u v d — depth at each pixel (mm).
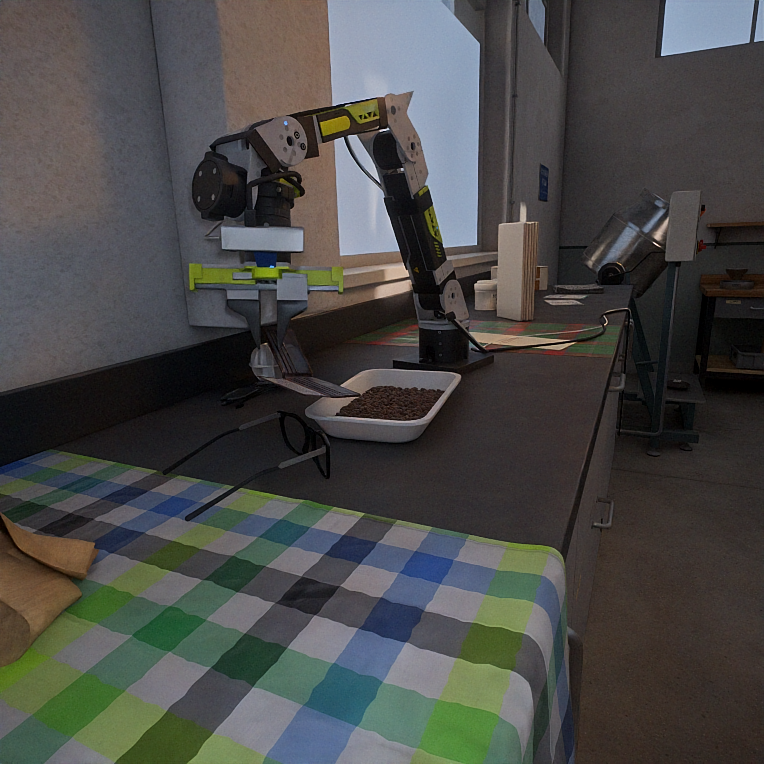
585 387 858
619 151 4180
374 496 516
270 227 596
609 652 1528
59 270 680
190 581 393
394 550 424
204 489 541
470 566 400
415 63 1944
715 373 3817
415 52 1936
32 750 264
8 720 281
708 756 1218
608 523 1286
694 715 1321
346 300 1346
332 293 1049
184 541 445
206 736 269
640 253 2937
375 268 1508
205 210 614
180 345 870
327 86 975
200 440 680
